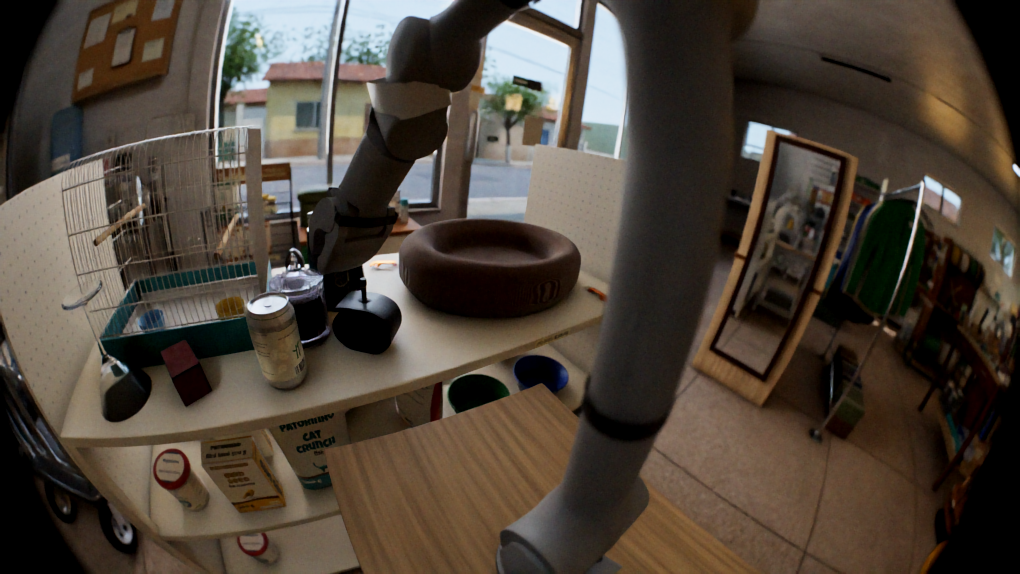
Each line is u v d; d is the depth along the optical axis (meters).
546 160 0.949
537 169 0.986
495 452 0.362
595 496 0.151
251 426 0.288
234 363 0.358
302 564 0.482
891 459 0.672
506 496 0.304
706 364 1.638
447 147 2.196
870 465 0.728
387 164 0.305
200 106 1.107
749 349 1.406
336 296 0.531
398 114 0.258
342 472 0.292
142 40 0.630
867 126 2.803
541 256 0.803
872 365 1.642
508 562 0.162
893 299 0.742
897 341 1.950
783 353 1.250
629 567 0.219
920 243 0.705
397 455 0.333
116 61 0.540
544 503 0.187
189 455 0.383
